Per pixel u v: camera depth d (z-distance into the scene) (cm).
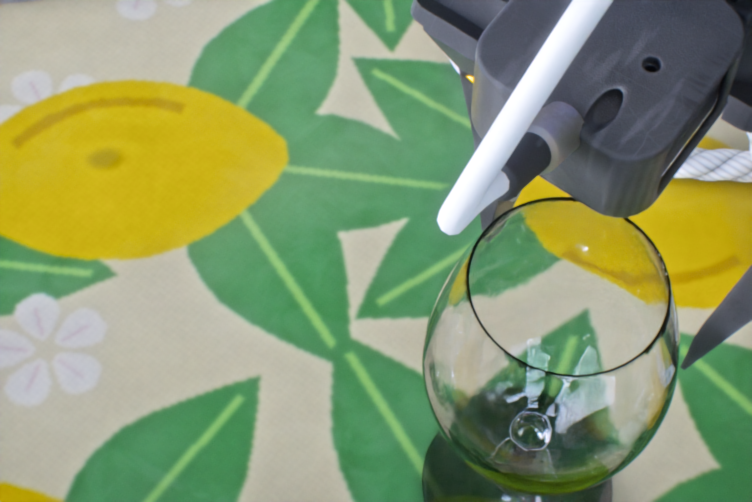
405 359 61.8
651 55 37.0
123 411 60.2
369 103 67.4
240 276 63.2
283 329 62.2
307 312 62.6
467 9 46.2
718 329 48.3
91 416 60.1
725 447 60.6
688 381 61.8
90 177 65.1
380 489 59.2
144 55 68.1
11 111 66.5
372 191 65.3
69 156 65.5
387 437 60.2
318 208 64.8
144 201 64.7
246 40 68.7
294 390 61.0
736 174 65.4
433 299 63.1
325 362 61.6
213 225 64.3
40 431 59.8
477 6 46.0
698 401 61.4
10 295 62.4
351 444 60.0
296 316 62.5
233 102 67.1
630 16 37.5
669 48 37.1
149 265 63.3
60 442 59.6
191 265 63.4
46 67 67.6
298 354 61.7
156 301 62.5
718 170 65.4
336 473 59.4
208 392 60.8
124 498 58.6
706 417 61.1
